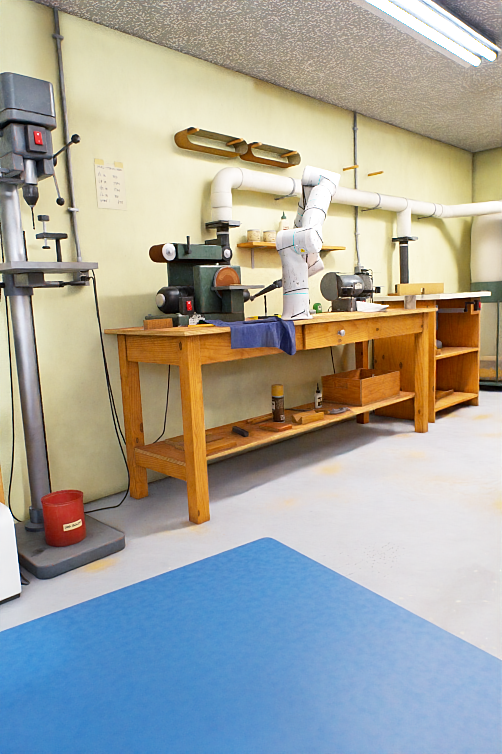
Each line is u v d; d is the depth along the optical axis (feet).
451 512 7.491
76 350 8.179
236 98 9.994
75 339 8.155
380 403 10.905
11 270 5.985
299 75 10.245
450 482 8.635
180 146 9.136
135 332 7.653
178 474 7.645
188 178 9.377
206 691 3.545
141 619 4.381
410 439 11.248
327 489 8.581
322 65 9.842
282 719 3.282
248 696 3.484
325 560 6.297
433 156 15.092
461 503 7.789
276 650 3.924
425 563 6.127
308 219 8.470
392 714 3.284
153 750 3.097
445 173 15.634
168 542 6.946
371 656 3.815
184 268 8.635
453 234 16.245
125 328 8.273
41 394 7.091
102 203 8.288
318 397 10.662
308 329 8.683
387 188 13.633
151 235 8.945
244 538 6.965
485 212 14.692
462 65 9.466
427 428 11.773
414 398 11.848
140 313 8.908
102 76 8.147
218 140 9.744
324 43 8.982
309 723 3.243
